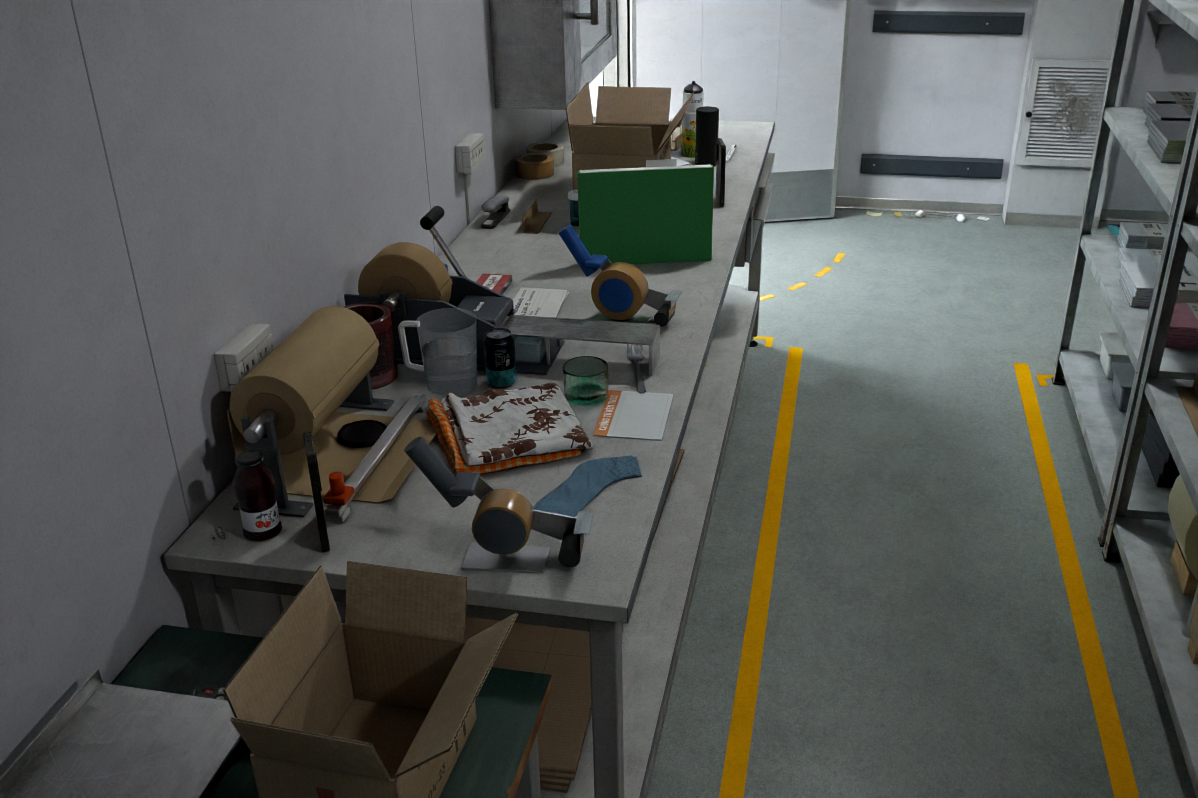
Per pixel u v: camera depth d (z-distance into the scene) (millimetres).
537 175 3298
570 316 2445
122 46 1531
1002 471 3368
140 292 1615
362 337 1949
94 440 1540
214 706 1476
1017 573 2934
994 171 5240
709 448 3086
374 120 2361
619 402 2095
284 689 1370
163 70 1627
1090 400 3490
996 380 3878
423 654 1494
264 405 1770
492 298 2284
